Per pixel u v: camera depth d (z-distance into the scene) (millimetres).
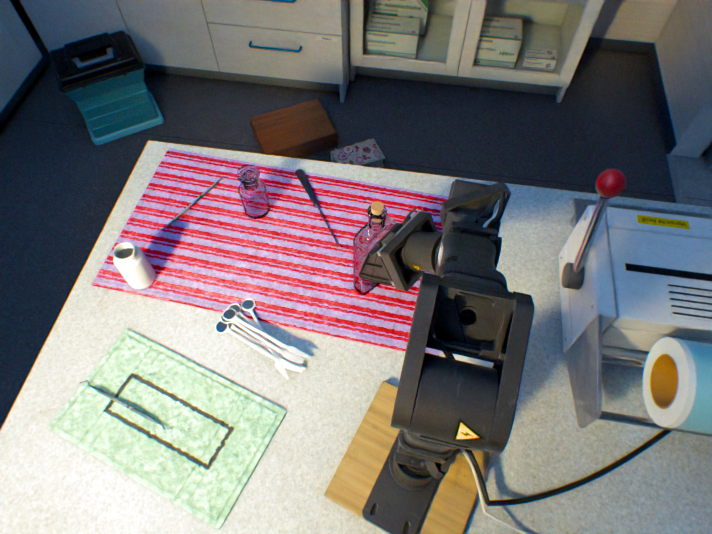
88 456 767
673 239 779
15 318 1886
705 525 719
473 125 2395
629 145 2328
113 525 719
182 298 901
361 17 2245
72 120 2415
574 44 2196
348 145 2331
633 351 797
